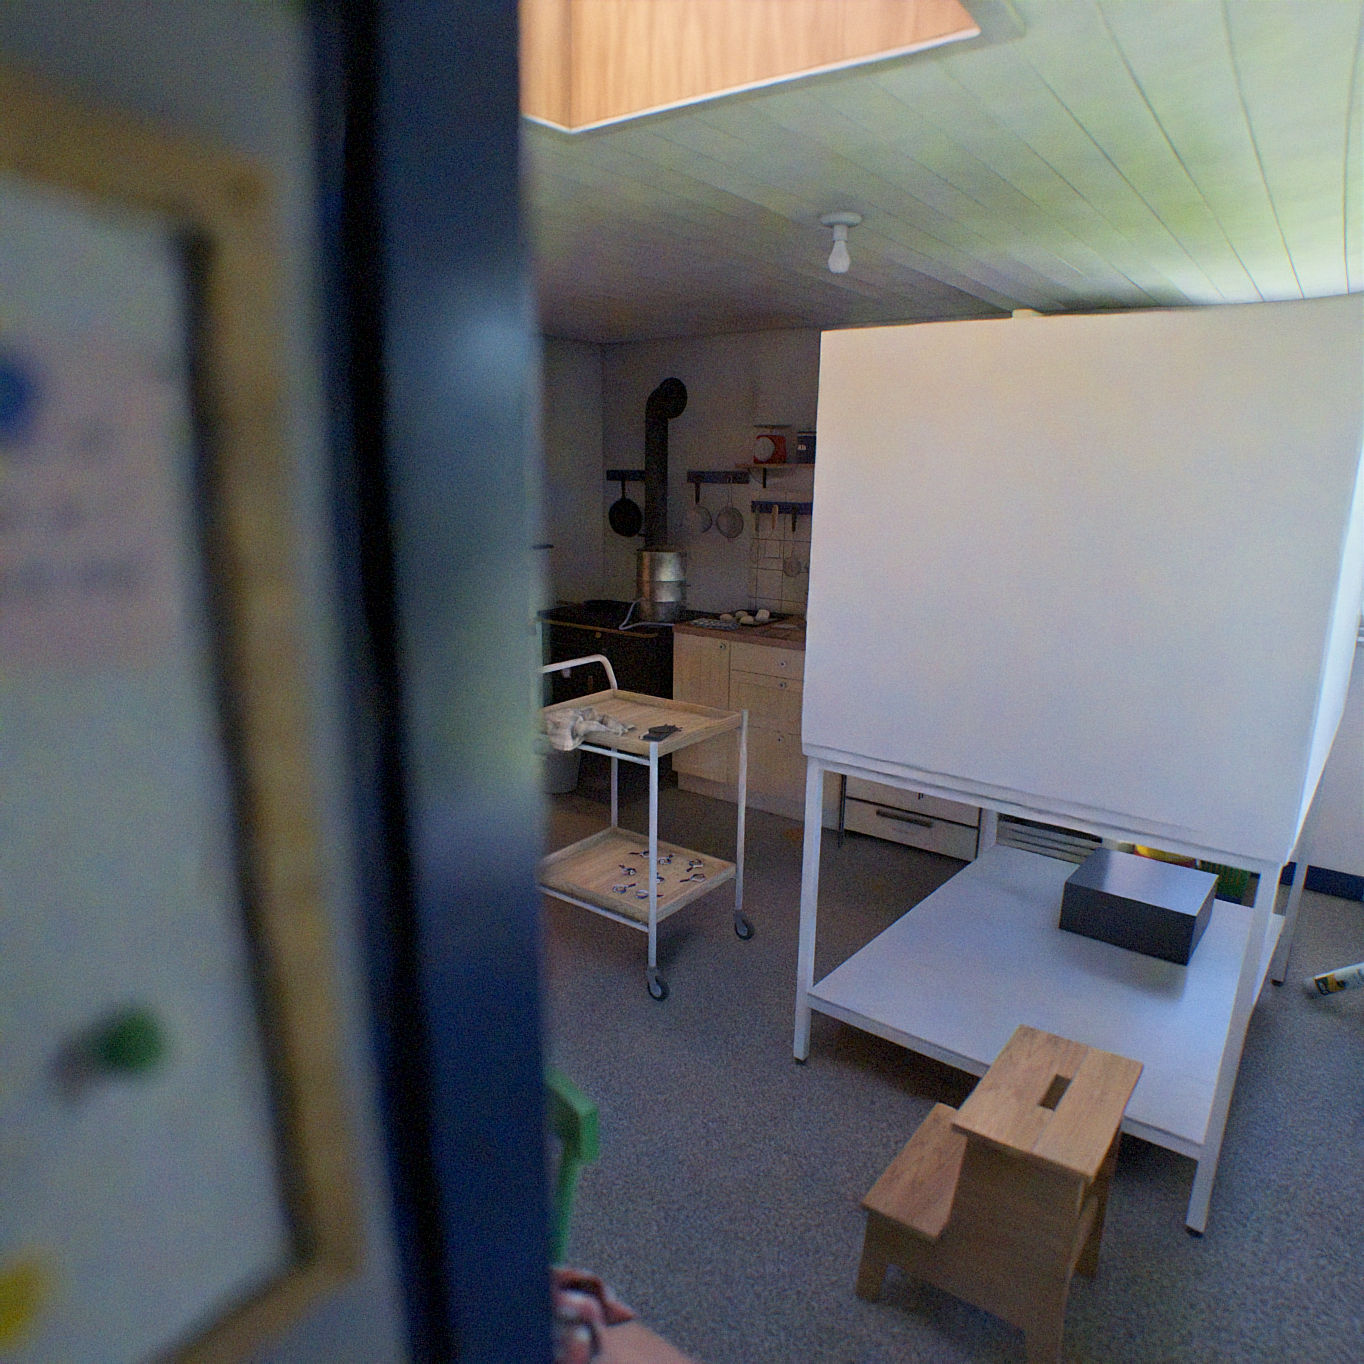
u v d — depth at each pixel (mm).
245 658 284
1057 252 2695
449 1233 419
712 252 2864
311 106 297
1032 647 1896
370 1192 377
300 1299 335
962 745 2030
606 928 3233
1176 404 1644
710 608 5031
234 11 263
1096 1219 1772
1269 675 1629
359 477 337
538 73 1672
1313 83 1552
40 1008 256
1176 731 1750
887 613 2085
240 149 270
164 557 267
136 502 257
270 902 304
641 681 4609
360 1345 384
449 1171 413
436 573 357
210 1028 301
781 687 4057
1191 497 1659
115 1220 283
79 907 261
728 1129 2260
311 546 314
